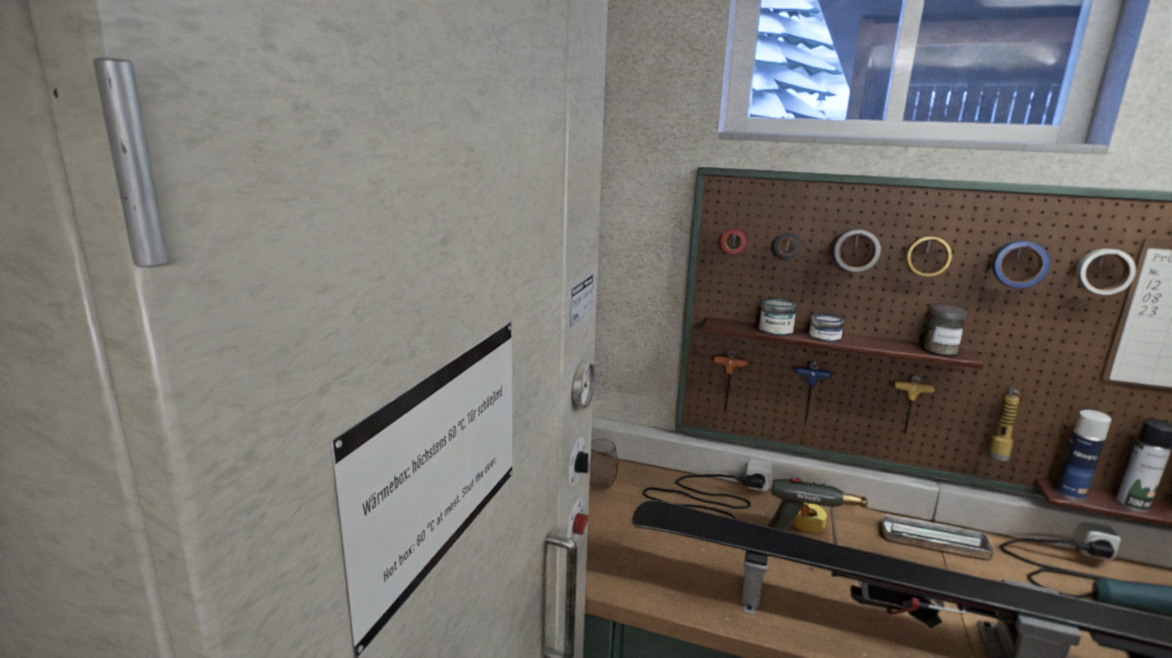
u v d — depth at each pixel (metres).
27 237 0.317
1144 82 1.257
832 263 1.518
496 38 0.602
